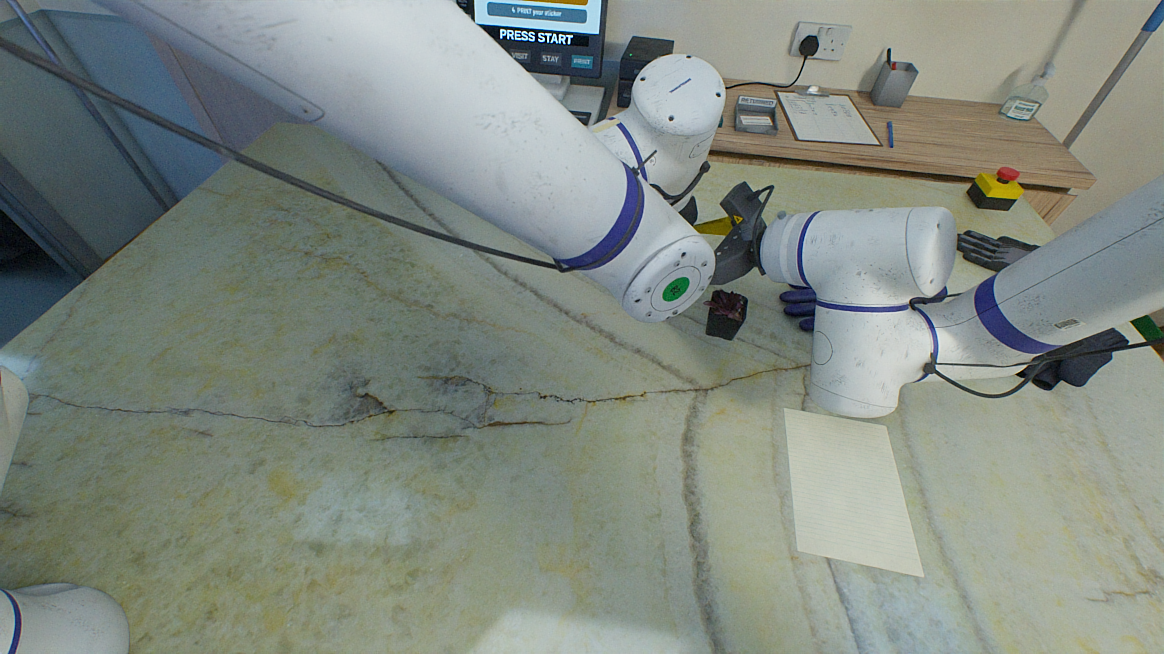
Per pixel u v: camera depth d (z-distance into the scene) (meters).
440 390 0.734
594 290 0.888
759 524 0.611
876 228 0.532
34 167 1.793
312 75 0.217
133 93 1.949
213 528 0.592
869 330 0.554
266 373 0.747
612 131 0.522
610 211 0.357
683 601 0.551
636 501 0.627
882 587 0.566
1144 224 0.386
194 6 0.186
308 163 1.157
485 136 0.271
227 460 0.651
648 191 0.401
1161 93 1.366
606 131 0.524
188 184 2.269
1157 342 0.459
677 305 0.465
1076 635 0.538
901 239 0.509
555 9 1.293
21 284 2.122
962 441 0.697
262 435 0.677
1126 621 0.548
